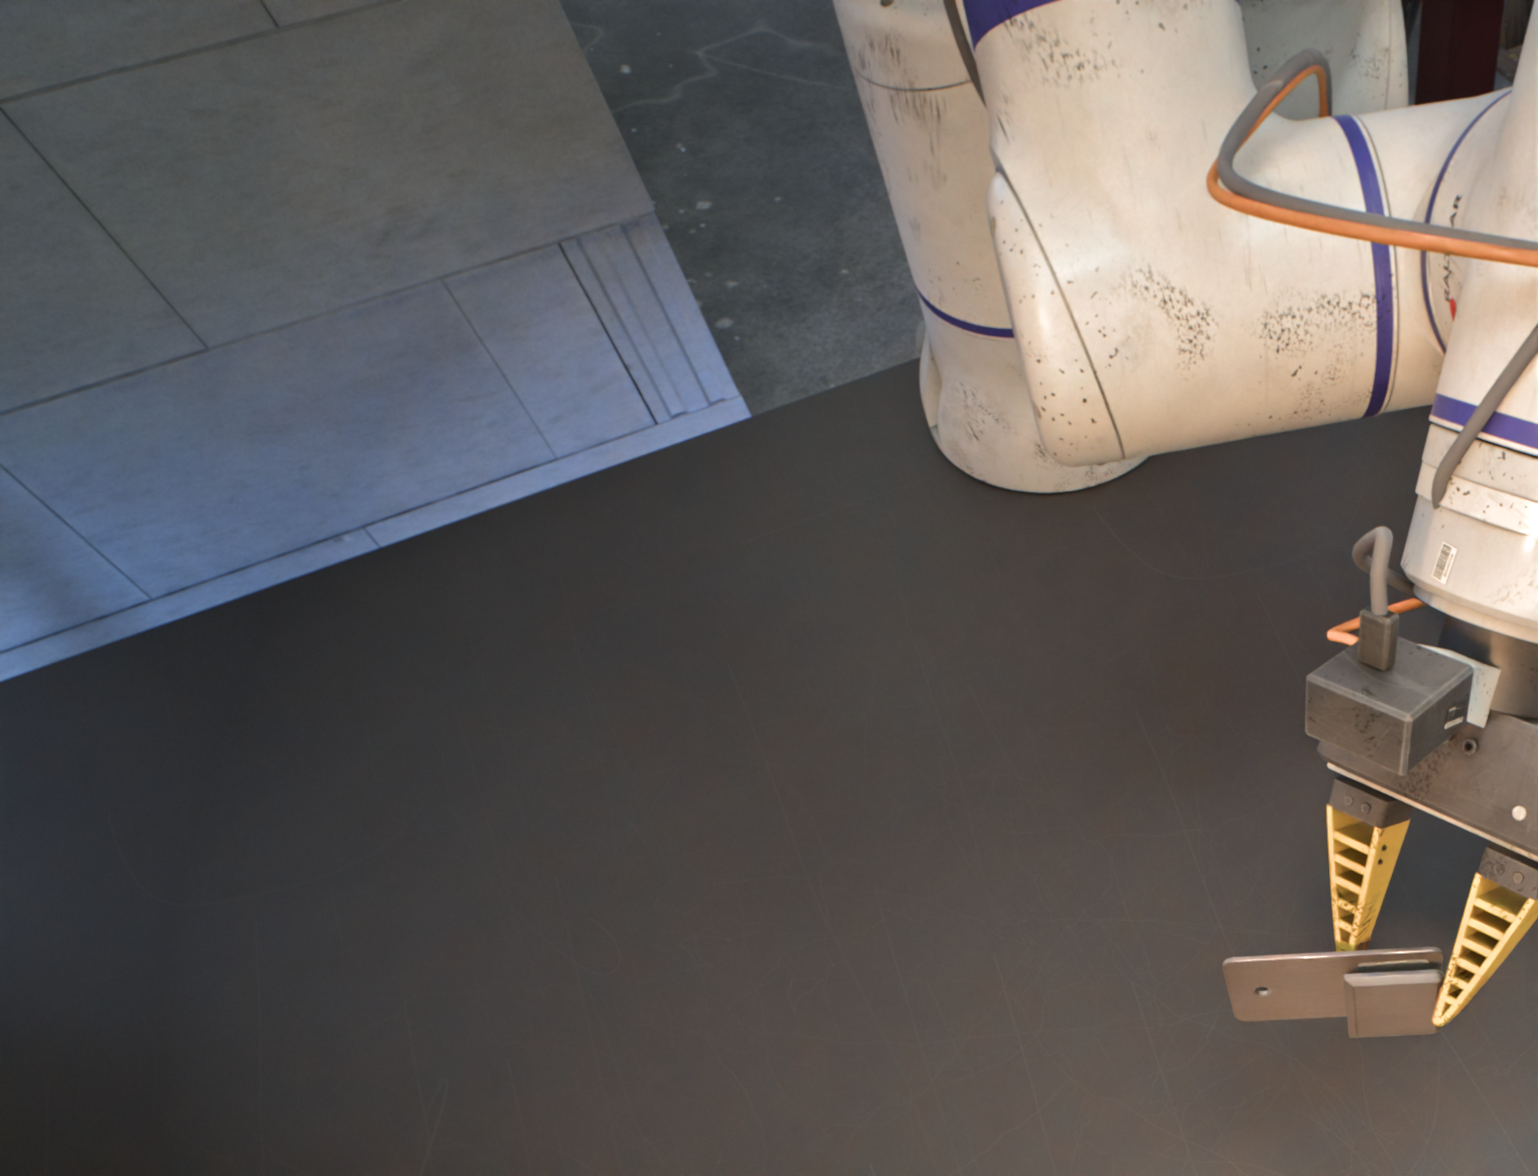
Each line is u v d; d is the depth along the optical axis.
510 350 1.256
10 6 0.915
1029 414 0.864
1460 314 0.393
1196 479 0.920
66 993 0.729
